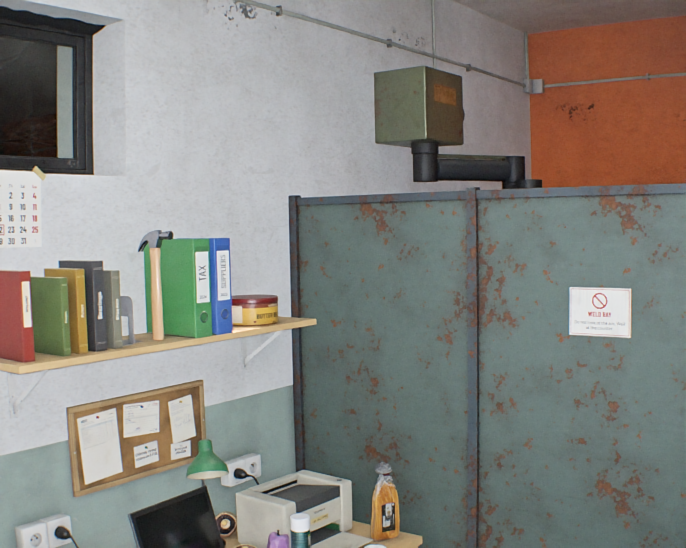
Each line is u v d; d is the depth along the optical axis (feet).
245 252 9.853
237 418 9.776
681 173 14.856
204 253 8.181
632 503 8.134
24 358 6.651
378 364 9.872
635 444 8.095
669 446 7.888
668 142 14.960
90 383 8.026
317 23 10.807
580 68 15.865
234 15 9.589
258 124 9.989
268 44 10.097
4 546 7.163
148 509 7.862
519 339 8.791
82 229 7.928
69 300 7.168
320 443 10.464
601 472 8.319
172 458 8.864
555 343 8.553
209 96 9.302
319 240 10.277
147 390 8.636
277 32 10.227
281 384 10.429
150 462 8.608
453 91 12.118
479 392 9.106
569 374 8.480
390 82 11.790
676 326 7.800
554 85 16.137
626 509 8.173
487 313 8.996
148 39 8.535
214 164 9.399
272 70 10.171
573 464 8.498
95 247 8.062
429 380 9.473
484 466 9.117
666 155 14.999
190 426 9.090
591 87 15.763
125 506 8.378
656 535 7.992
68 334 7.018
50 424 7.631
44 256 7.571
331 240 10.169
